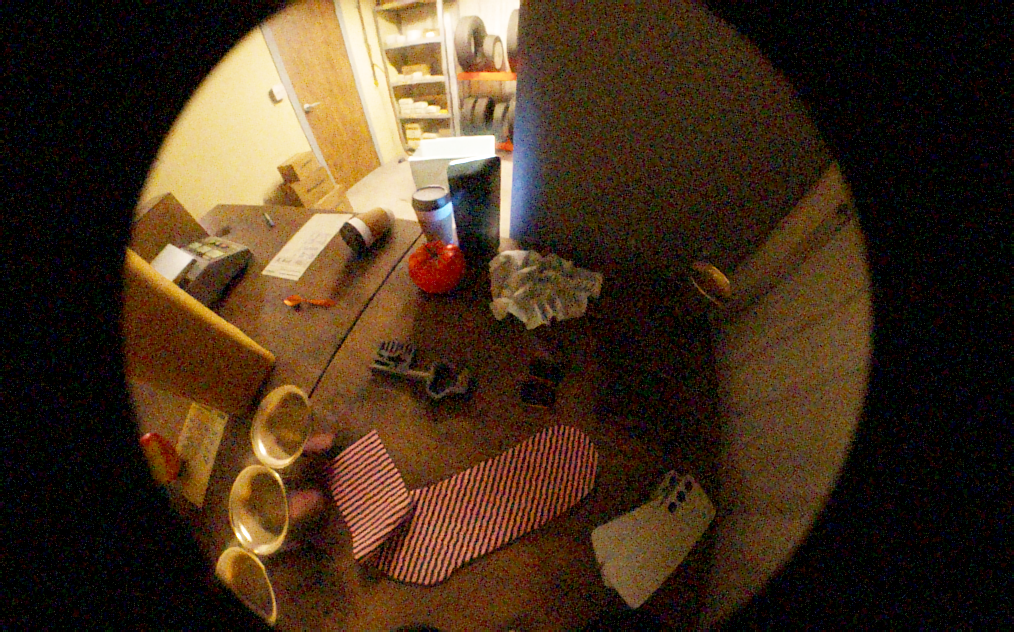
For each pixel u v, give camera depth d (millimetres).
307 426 231
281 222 494
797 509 117
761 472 186
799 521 106
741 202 234
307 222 480
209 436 215
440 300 349
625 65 174
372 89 1946
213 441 212
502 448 243
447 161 1856
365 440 239
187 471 180
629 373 289
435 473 227
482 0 1400
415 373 277
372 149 2375
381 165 2611
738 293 322
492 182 297
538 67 206
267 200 1466
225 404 208
